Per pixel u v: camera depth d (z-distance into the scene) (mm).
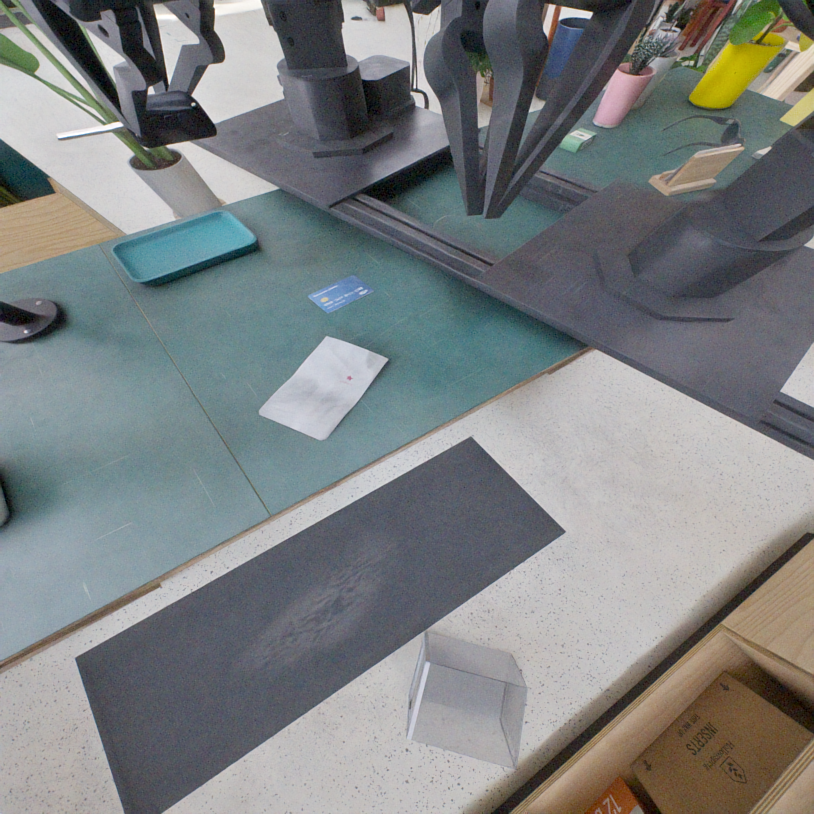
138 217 1736
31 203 1203
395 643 910
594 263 343
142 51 148
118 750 809
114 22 132
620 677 882
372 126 449
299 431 303
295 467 288
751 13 506
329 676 876
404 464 1142
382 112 462
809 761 558
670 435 1196
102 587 246
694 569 1000
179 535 262
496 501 1083
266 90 2391
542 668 890
